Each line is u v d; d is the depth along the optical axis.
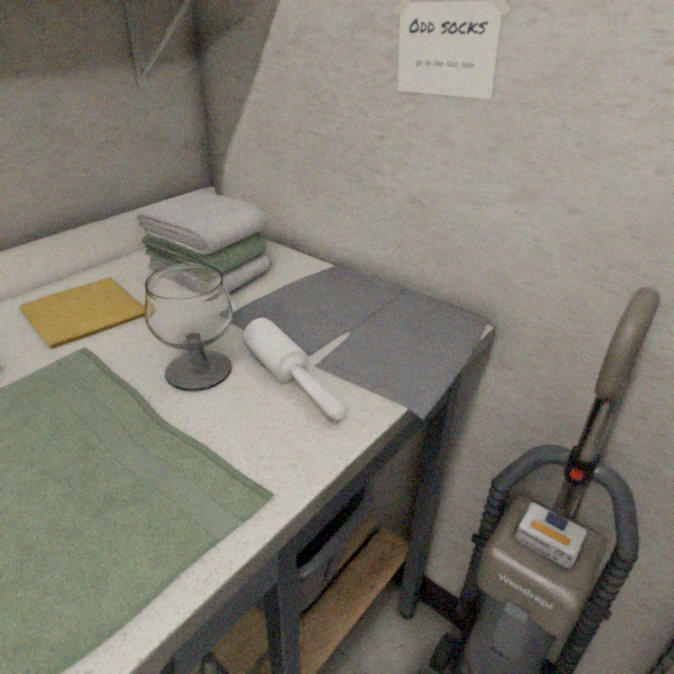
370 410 0.727
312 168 1.037
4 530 0.558
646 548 0.926
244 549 0.549
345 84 0.909
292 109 1.006
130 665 0.456
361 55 0.867
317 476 0.630
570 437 0.927
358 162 0.962
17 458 0.640
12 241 0.953
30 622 0.480
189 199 1.014
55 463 0.635
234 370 0.794
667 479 0.846
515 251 0.844
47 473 0.622
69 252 1.009
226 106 1.114
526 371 0.926
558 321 0.848
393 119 0.880
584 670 1.161
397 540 1.306
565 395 0.898
